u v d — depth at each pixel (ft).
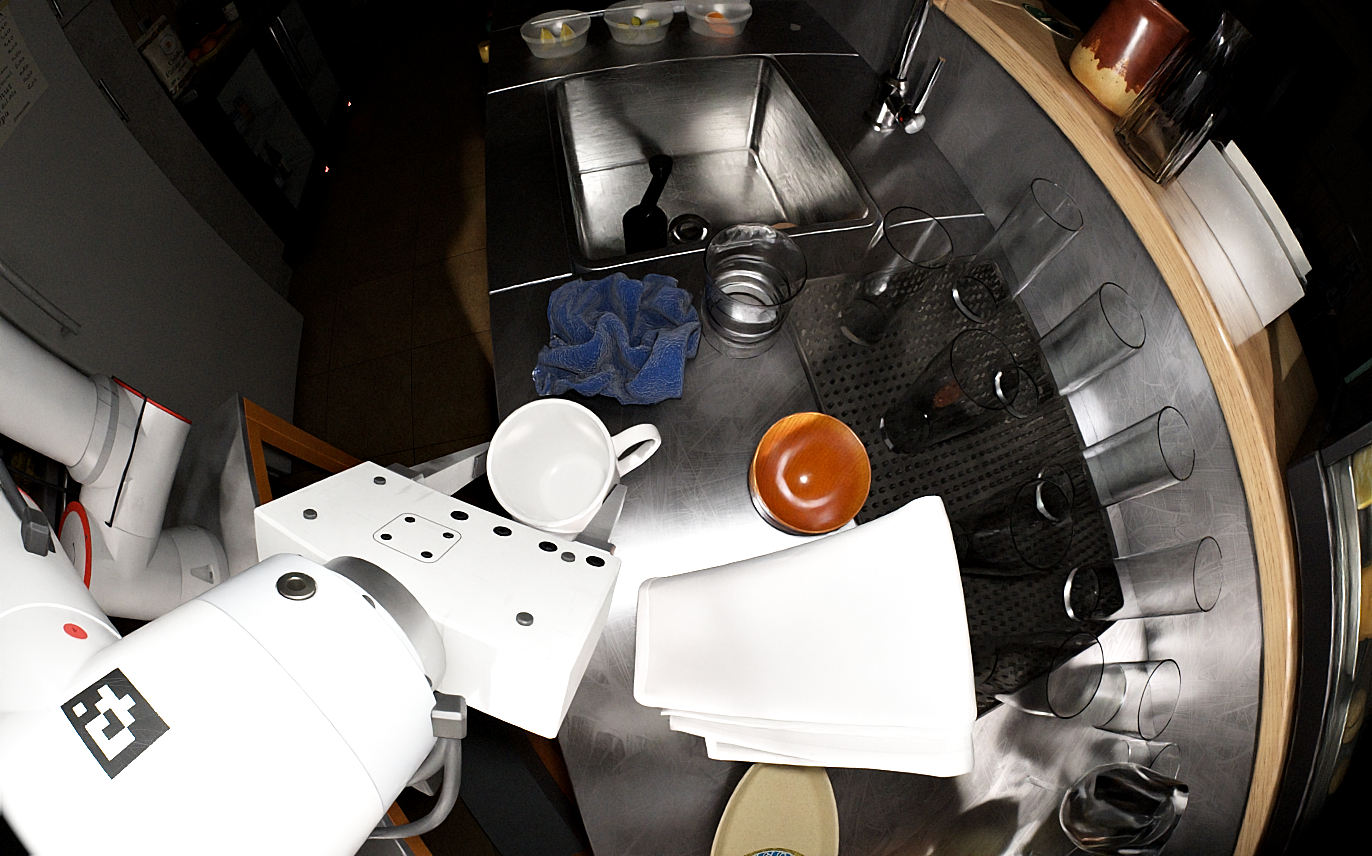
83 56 1.115
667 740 1.035
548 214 1.690
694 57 2.133
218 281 3.212
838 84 2.066
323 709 0.237
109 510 0.809
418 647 0.393
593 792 0.968
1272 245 0.612
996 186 1.617
